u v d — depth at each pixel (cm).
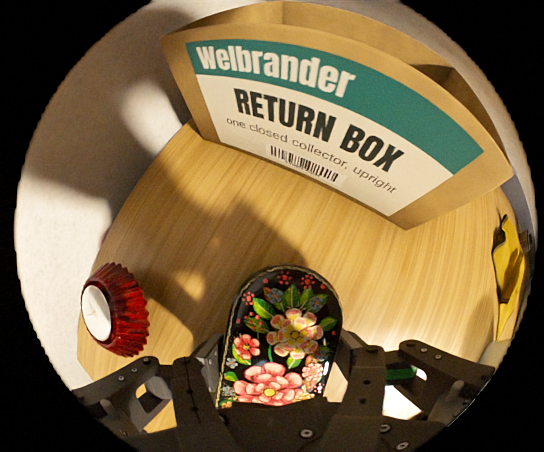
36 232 5.9
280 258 12.3
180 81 8.4
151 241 12.6
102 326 7.1
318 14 9.2
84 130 8.2
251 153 13.8
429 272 11.8
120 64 7.0
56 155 6.3
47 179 6.1
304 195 13.4
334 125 7.8
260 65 6.1
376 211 12.7
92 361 9.1
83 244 12.9
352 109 6.4
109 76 7.0
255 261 12.2
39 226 6.3
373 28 8.3
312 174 12.7
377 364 5.1
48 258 7.9
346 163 9.9
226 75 7.2
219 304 11.5
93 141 9.8
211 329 11.0
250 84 7.4
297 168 12.9
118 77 8.0
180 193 13.5
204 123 12.3
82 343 9.6
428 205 8.8
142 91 11.5
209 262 12.2
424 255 12.2
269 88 7.2
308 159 11.3
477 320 10.1
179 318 11.1
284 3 8.6
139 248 12.4
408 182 8.3
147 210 13.2
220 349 9.0
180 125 19.2
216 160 14.3
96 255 15.2
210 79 7.7
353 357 6.8
